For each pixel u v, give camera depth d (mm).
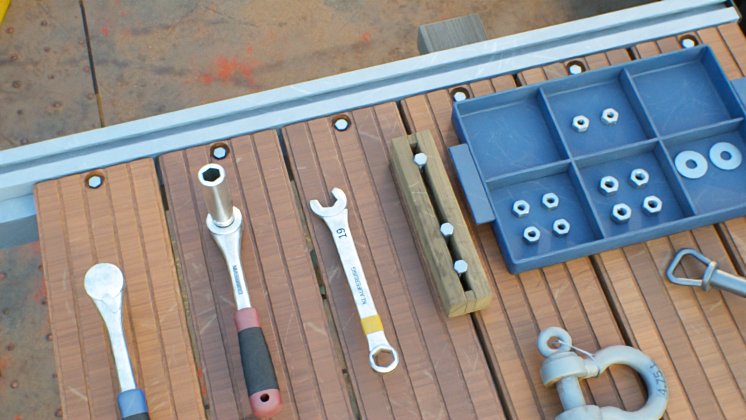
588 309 945
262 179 1021
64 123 1961
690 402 901
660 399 882
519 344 930
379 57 2021
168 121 1054
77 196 1014
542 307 947
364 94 1065
